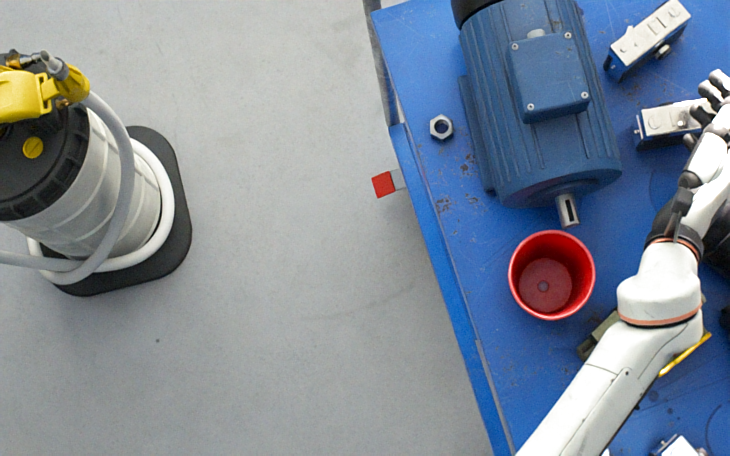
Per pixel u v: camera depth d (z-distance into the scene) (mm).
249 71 2270
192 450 2030
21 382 2104
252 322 2101
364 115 2215
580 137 1201
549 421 960
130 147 1748
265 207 2174
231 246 2155
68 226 1793
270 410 2042
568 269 1315
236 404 2052
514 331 1308
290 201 2172
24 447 2059
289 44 2281
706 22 1411
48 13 2364
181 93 2270
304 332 2085
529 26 1246
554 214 1350
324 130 2213
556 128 1204
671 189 1344
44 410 2081
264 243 2150
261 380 2063
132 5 2348
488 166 1365
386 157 2182
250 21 2307
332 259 2126
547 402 1276
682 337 990
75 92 1523
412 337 2061
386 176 2027
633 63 1339
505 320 1314
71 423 2068
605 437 956
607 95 1393
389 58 1439
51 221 1735
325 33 2280
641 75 1396
